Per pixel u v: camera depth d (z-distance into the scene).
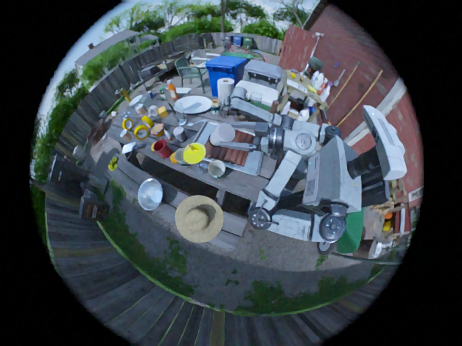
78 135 1.284
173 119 0.766
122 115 0.861
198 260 1.023
